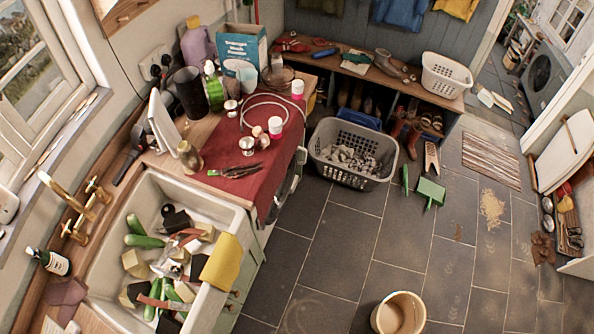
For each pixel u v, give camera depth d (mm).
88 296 668
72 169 711
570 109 1492
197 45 1005
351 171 1661
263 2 1649
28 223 539
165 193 1053
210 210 976
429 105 2246
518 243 1654
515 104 2593
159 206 1061
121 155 912
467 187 1932
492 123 2357
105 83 768
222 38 970
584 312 1221
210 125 995
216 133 973
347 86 2257
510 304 1394
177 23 992
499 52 3312
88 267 707
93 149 793
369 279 1565
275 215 1439
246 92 1080
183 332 642
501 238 1687
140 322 789
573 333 1145
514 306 1380
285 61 2241
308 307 1470
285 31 2184
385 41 1940
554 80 1974
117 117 872
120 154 915
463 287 1505
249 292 1506
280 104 1049
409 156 2050
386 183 1935
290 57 1966
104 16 582
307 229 1738
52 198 637
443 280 1543
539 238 1648
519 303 1387
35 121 576
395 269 1597
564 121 1558
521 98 2684
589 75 1171
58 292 595
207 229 999
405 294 1292
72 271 652
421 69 1982
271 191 998
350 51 2019
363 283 1552
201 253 897
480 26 1463
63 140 652
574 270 1355
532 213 1796
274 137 955
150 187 971
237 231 833
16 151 522
